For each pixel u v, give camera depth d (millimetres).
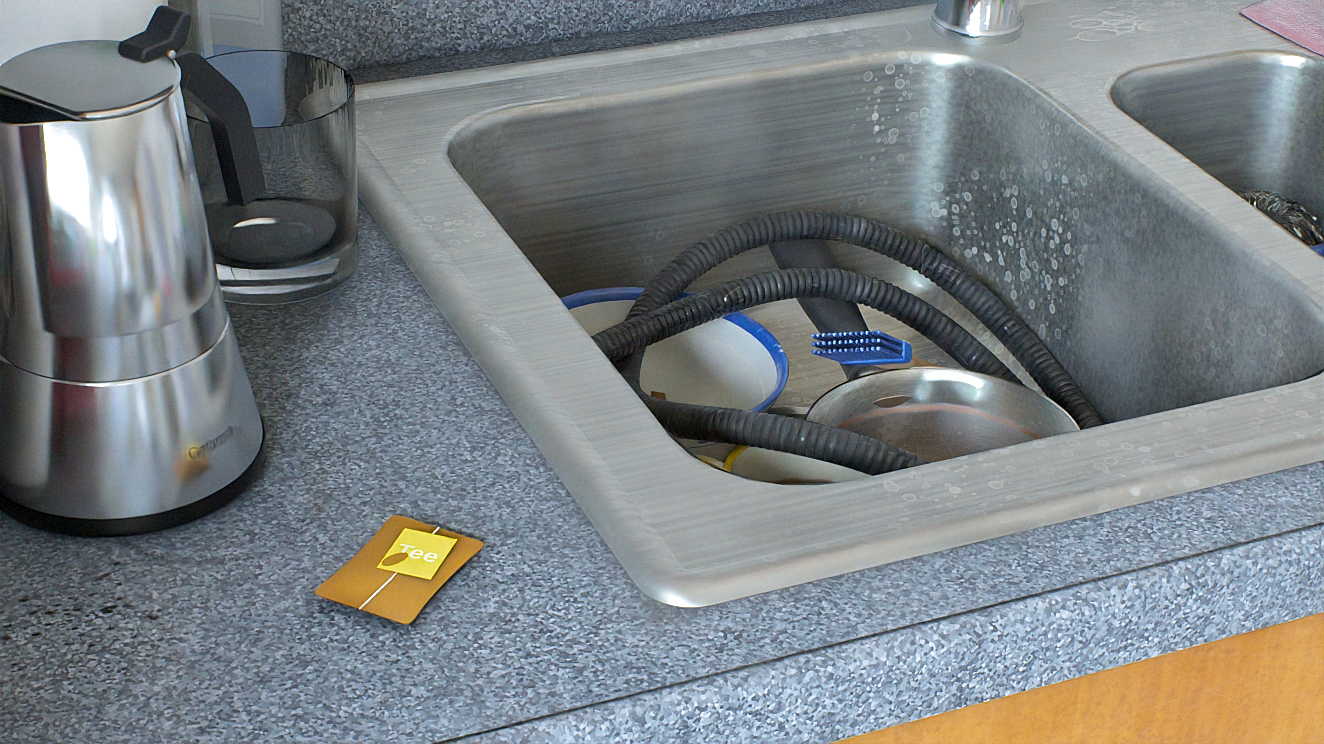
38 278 893
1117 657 948
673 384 1313
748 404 1278
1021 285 1366
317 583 916
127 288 898
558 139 1300
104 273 892
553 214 1320
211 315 933
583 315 1302
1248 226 1195
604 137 1311
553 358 1059
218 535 940
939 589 928
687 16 1397
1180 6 1440
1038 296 1351
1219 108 1394
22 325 908
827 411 1221
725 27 1395
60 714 844
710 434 1122
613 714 857
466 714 852
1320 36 1398
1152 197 1238
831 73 1354
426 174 1209
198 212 918
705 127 1335
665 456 995
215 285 938
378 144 1237
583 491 969
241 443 957
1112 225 1274
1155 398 1260
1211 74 1379
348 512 957
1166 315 1241
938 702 918
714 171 1351
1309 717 1050
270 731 840
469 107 1280
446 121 1264
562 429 1004
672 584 914
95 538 935
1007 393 1237
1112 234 1276
